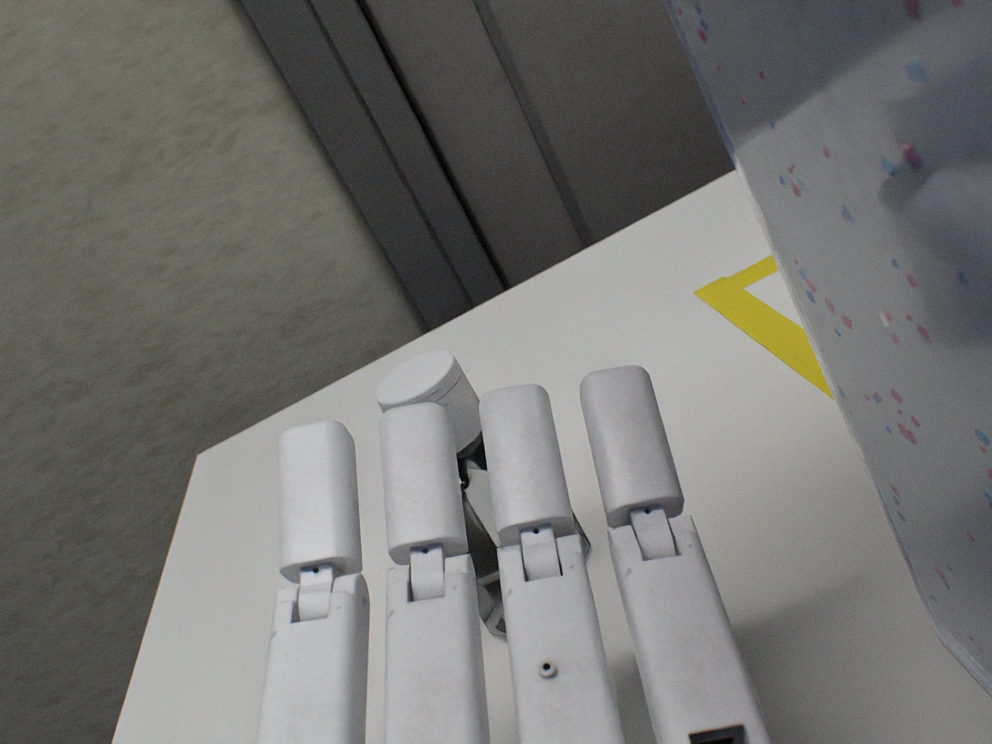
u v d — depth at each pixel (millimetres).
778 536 237
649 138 577
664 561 139
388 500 155
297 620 146
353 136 522
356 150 526
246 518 393
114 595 629
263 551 360
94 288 540
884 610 202
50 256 527
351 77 509
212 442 596
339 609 142
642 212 597
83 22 481
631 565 140
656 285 400
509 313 451
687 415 303
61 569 612
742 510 251
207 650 318
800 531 234
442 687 128
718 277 378
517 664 130
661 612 132
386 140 527
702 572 137
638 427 155
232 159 525
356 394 455
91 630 637
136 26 487
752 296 350
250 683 290
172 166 520
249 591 339
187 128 513
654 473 150
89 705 663
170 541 621
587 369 363
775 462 262
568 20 536
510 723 225
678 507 153
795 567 225
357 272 569
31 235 520
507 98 548
